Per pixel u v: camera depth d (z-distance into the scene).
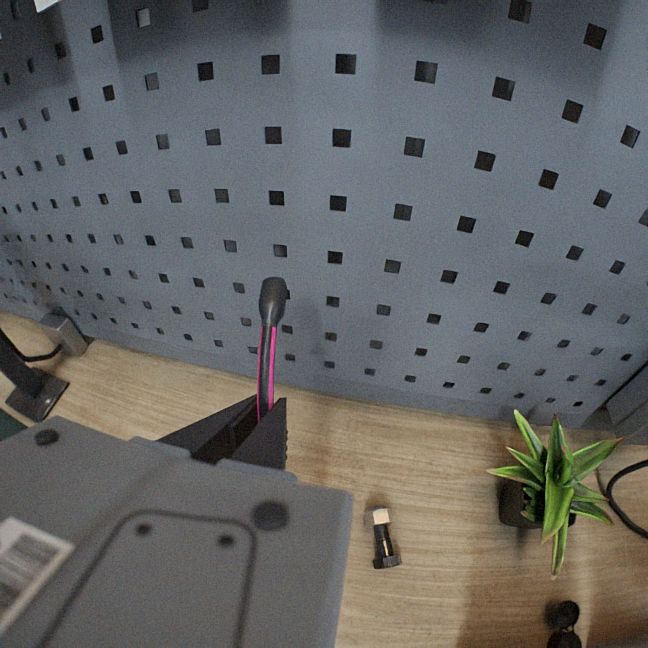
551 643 0.141
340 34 0.097
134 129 0.141
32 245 0.235
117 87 0.121
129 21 0.093
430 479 0.264
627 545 0.191
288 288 0.217
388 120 0.124
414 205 0.154
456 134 0.121
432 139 0.126
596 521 0.217
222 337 0.277
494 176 0.131
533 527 0.207
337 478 0.265
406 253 0.177
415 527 0.232
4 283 0.307
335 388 0.300
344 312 0.223
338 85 0.115
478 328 0.275
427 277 0.186
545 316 0.184
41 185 0.177
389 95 0.115
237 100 0.126
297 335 0.252
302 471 0.268
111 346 0.362
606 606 0.155
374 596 0.191
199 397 0.318
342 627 0.173
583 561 0.191
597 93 0.084
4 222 0.216
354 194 0.157
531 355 0.214
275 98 0.124
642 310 0.156
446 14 0.082
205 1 0.117
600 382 0.288
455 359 0.235
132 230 0.201
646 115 0.081
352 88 0.116
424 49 0.096
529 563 0.199
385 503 0.248
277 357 0.281
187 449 0.083
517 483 0.218
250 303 0.236
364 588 0.196
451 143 0.125
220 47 0.106
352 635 0.168
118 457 0.053
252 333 0.263
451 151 0.128
